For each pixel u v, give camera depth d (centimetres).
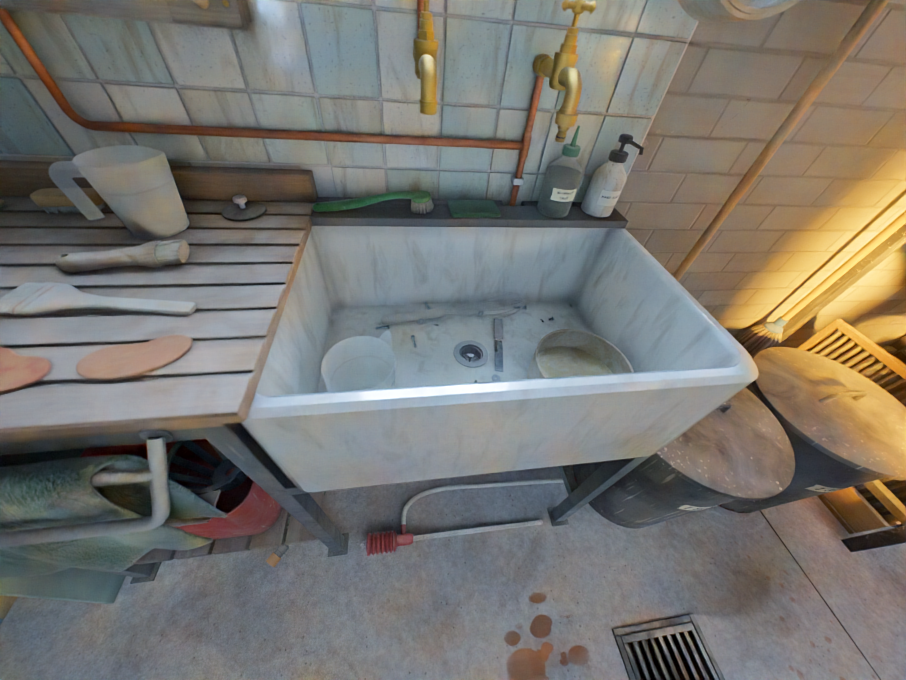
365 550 100.7
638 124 67.3
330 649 85.0
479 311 86.4
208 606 89.0
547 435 50.8
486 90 59.6
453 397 39.7
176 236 54.3
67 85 51.9
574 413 46.1
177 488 47.2
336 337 77.7
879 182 86.7
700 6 43.1
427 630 89.0
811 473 88.8
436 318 85.0
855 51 63.3
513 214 70.9
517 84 59.5
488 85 59.1
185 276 47.4
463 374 72.9
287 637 86.0
